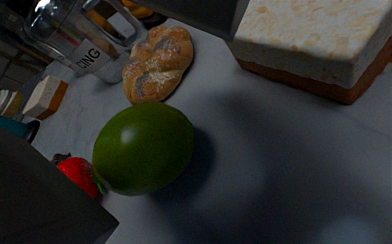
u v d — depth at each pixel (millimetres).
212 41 175
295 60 88
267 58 102
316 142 93
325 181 84
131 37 236
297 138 98
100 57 225
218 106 138
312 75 89
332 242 75
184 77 177
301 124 100
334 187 82
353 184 79
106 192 173
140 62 193
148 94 171
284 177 94
